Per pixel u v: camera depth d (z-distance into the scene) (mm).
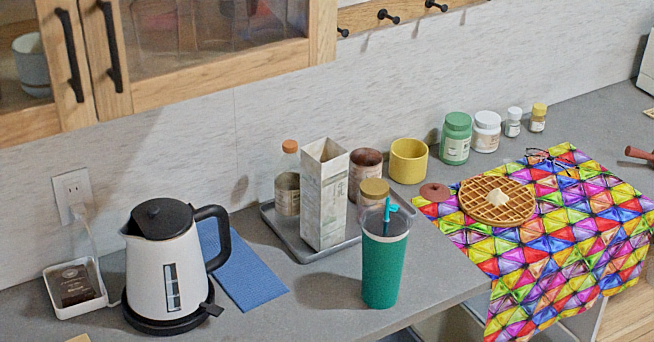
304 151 1648
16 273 1650
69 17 1013
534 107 2117
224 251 1626
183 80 1196
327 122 1876
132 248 1486
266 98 1747
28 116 1099
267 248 1769
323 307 1633
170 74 1179
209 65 1206
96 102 1141
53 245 1661
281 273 1708
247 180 1842
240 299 1640
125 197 1692
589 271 1899
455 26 1927
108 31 1050
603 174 2017
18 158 1518
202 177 1770
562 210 1900
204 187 1787
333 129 1897
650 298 2358
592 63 2280
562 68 2222
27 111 1095
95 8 1068
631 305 2333
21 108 1095
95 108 1157
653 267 2464
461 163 2029
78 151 1577
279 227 1823
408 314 1624
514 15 2013
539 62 2158
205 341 1554
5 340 1543
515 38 2059
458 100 2070
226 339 1560
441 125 2087
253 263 1726
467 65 2020
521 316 1843
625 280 2019
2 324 1575
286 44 1260
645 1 2257
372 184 1787
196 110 1669
